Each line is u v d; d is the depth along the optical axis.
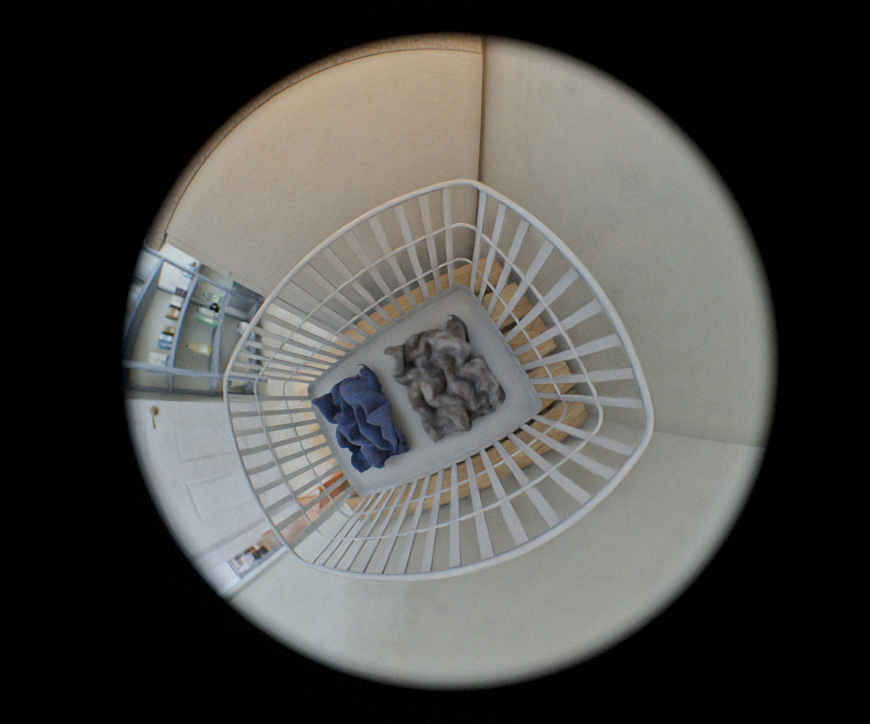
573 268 0.109
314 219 0.158
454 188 0.235
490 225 0.337
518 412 0.336
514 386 0.345
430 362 0.342
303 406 0.372
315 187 0.108
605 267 0.148
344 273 0.181
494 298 0.281
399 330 0.379
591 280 0.097
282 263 0.182
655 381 0.125
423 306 0.373
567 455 0.148
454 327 0.312
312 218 0.154
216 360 0.373
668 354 0.095
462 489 0.320
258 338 0.920
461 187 0.237
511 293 0.381
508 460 0.219
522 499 0.235
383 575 0.069
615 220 0.088
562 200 0.135
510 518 0.112
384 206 0.126
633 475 0.109
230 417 0.109
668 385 0.101
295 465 0.726
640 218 0.056
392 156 0.123
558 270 0.246
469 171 0.198
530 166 0.124
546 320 0.373
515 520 0.107
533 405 0.335
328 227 0.192
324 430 0.340
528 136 0.075
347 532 0.157
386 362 0.370
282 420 0.782
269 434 0.756
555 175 0.109
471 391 0.295
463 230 0.379
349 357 0.374
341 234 0.128
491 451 0.331
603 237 0.122
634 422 0.182
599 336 0.227
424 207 0.153
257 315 0.120
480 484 0.319
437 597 0.073
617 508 0.088
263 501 0.385
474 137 0.117
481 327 0.368
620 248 0.108
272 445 0.176
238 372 0.142
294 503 0.624
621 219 0.080
